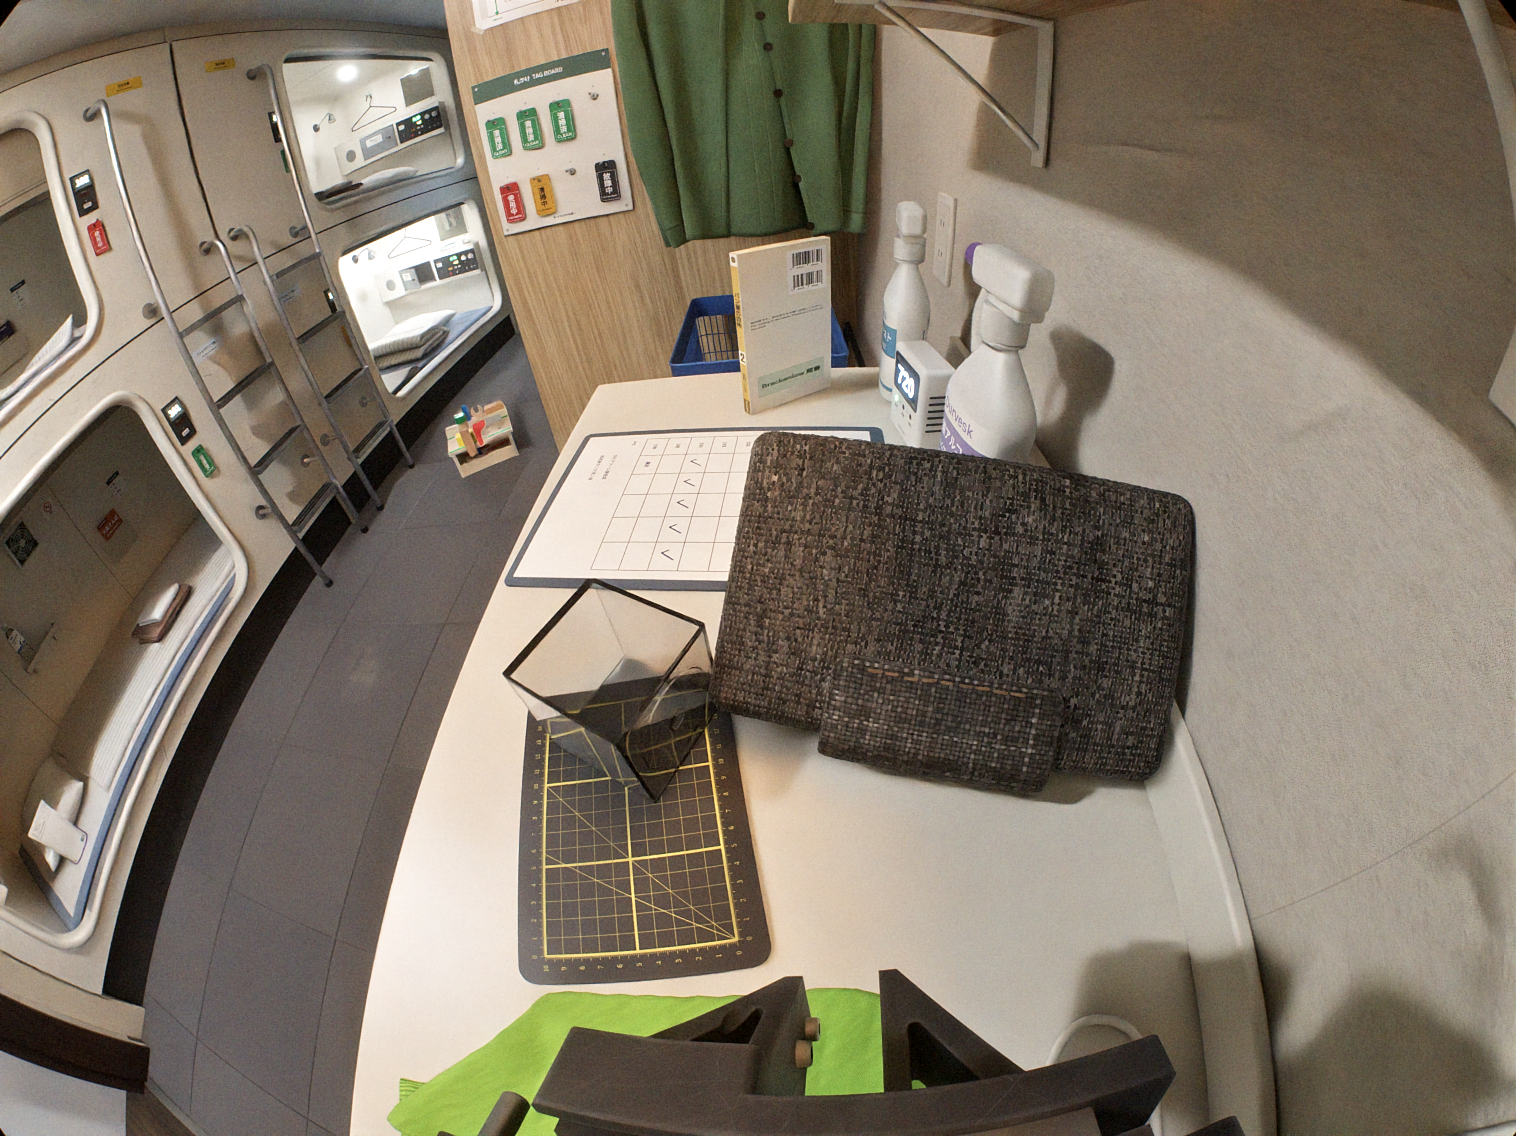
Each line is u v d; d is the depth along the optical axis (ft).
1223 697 0.676
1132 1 0.446
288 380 4.910
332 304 5.452
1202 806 0.651
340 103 6.371
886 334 1.693
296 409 4.808
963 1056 0.220
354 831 3.409
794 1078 0.239
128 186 1.762
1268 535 0.574
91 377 2.099
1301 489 0.498
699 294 4.458
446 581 5.439
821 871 0.810
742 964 0.701
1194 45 0.395
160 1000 1.800
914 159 2.130
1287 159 0.348
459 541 5.914
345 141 7.057
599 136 3.325
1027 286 0.820
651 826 0.874
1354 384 0.370
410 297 10.003
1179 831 0.696
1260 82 0.318
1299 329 0.445
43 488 2.600
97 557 3.630
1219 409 0.655
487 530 6.009
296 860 3.155
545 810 0.897
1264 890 0.497
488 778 0.953
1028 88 0.963
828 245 1.561
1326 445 0.439
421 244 9.330
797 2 0.826
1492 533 0.188
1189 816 0.676
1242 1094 0.327
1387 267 0.261
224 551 4.620
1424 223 0.180
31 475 1.563
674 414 1.889
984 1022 0.600
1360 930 0.289
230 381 3.971
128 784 2.522
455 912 0.759
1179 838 0.692
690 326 4.055
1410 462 0.301
